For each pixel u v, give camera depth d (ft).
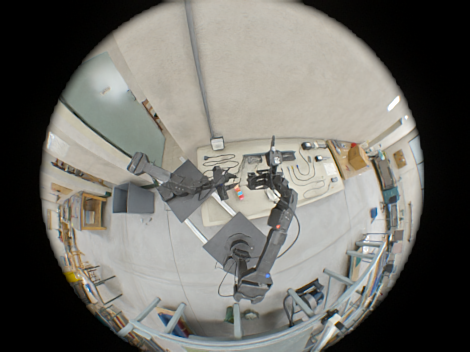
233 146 2.901
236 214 2.230
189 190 1.139
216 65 0.926
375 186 5.479
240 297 0.586
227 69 1.016
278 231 0.730
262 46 0.638
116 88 1.483
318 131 2.681
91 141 1.160
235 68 1.010
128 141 2.925
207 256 4.307
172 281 3.660
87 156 1.222
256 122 2.291
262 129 2.567
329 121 2.133
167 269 3.898
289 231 4.686
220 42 0.578
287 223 0.731
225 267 1.711
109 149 1.965
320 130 2.620
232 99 1.602
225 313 3.032
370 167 2.925
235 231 2.115
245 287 0.624
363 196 5.154
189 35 0.390
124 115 2.436
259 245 2.014
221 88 1.343
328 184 2.583
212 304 3.280
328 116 1.938
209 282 3.817
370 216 4.463
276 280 3.811
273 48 0.645
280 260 4.203
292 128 2.574
